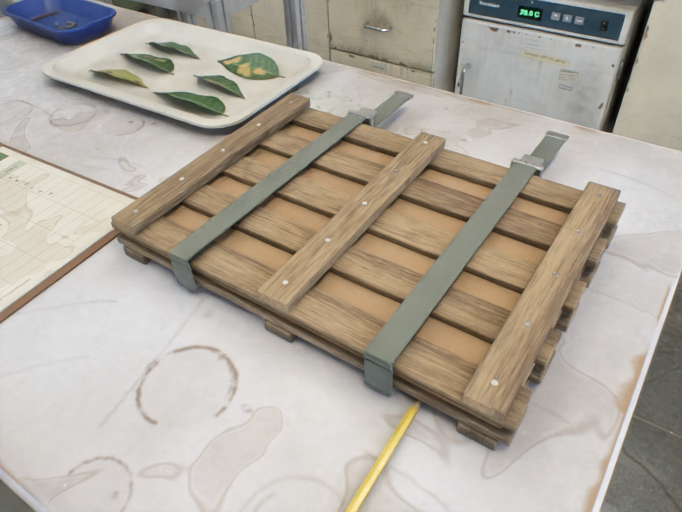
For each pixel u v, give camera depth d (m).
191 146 0.777
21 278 0.586
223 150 0.660
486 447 0.438
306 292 0.506
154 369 0.501
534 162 0.640
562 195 0.592
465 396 0.413
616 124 1.737
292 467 0.430
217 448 0.444
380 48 2.054
